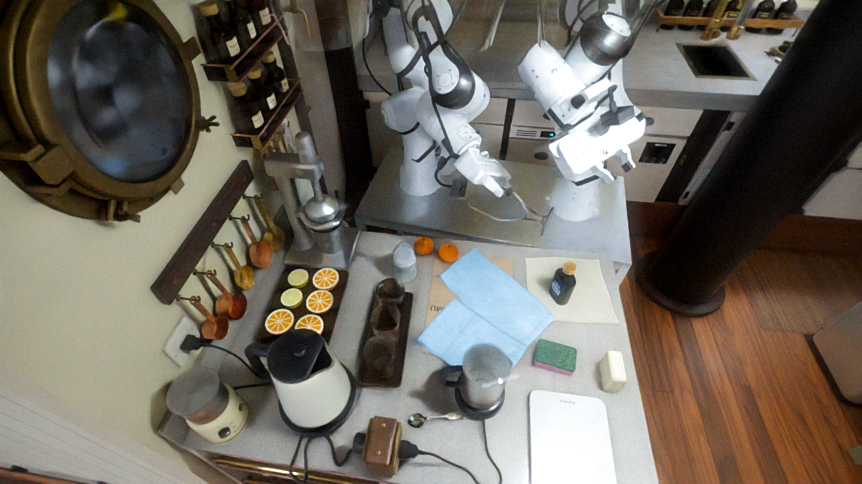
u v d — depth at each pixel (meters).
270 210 1.255
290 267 1.234
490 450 0.901
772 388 1.806
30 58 0.507
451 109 0.940
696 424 1.713
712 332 1.994
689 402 1.774
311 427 0.907
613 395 0.975
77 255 0.648
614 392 0.970
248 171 1.079
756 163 1.489
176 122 0.749
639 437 0.911
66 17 0.548
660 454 1.641
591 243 1.360
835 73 1.215
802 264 2.250
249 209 1.136
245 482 1.228
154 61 0.683
